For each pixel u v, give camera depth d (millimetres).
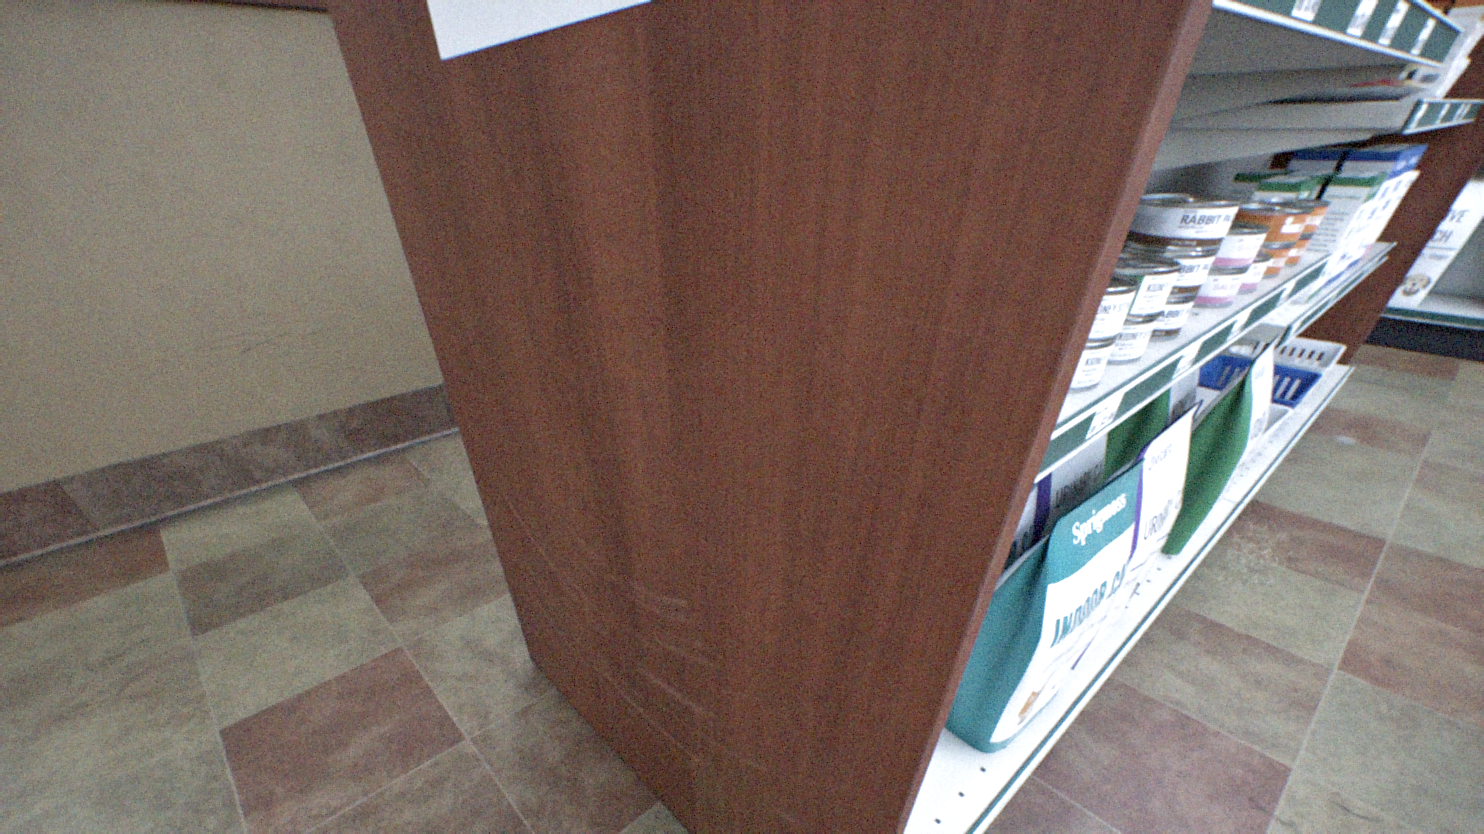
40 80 1098
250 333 1465
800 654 416
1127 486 622
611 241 372
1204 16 160
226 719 987
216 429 1508
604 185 353
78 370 1301
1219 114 979
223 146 1289
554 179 388
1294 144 941
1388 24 526
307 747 939
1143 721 953
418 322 1701
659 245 341
